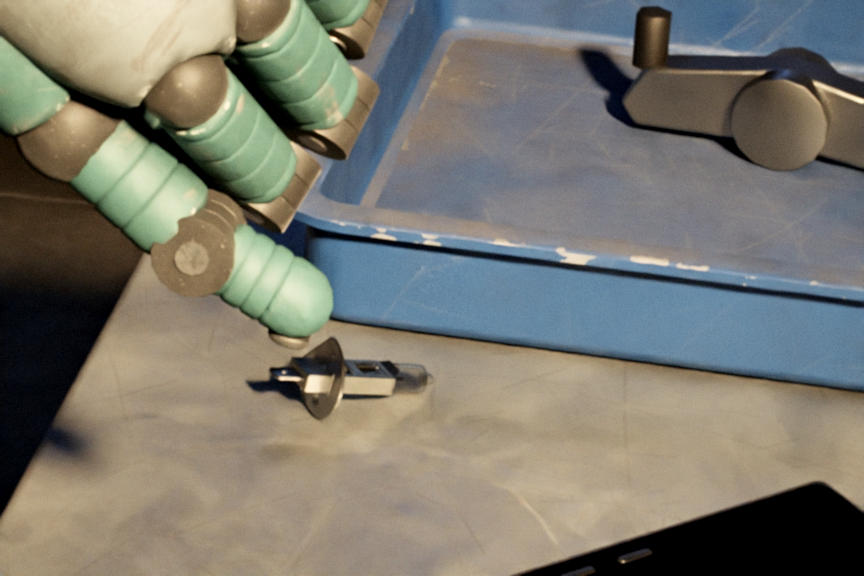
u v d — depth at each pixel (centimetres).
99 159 50.4
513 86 94.3
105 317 266.7
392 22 89.6
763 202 86.7
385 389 73.8
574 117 92.1
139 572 66.2
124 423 72.7
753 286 74.4
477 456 72.2
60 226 284.4
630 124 91.8
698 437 73.8
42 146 50.2
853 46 96.4
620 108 93.0
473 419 74.0
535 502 70.3
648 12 89.6
